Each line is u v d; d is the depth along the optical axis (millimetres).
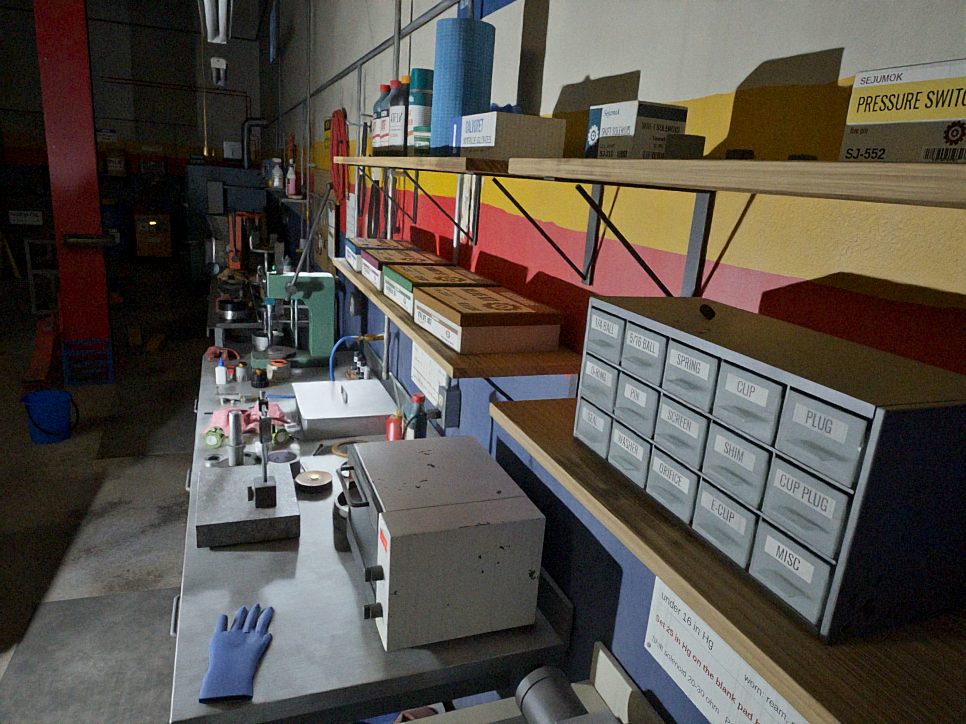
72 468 3766
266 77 9352
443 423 1897
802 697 433
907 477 454
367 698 1172
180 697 1097
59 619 2547
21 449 3945
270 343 3227
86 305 5433
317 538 1600
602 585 1196
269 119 9018
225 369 2614
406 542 1167
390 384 2639
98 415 4539
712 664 916
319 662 1201
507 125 1070
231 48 10793
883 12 652
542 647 1290
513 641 1298
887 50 650
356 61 2966
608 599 1178
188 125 10851
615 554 1152
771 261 800
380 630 1253
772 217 796
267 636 1239
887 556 472
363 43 3008
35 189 10374
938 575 503
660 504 656
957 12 586
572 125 1243
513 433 865
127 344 6240
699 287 924
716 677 909
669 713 1020
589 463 759
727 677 888
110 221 10341
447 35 1315
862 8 673
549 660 1304
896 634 495
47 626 2503
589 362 771
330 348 2973
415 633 1230
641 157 767
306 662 1199
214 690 1101
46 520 3225
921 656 473
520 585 1288
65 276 5302
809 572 484
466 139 1191
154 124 10707
